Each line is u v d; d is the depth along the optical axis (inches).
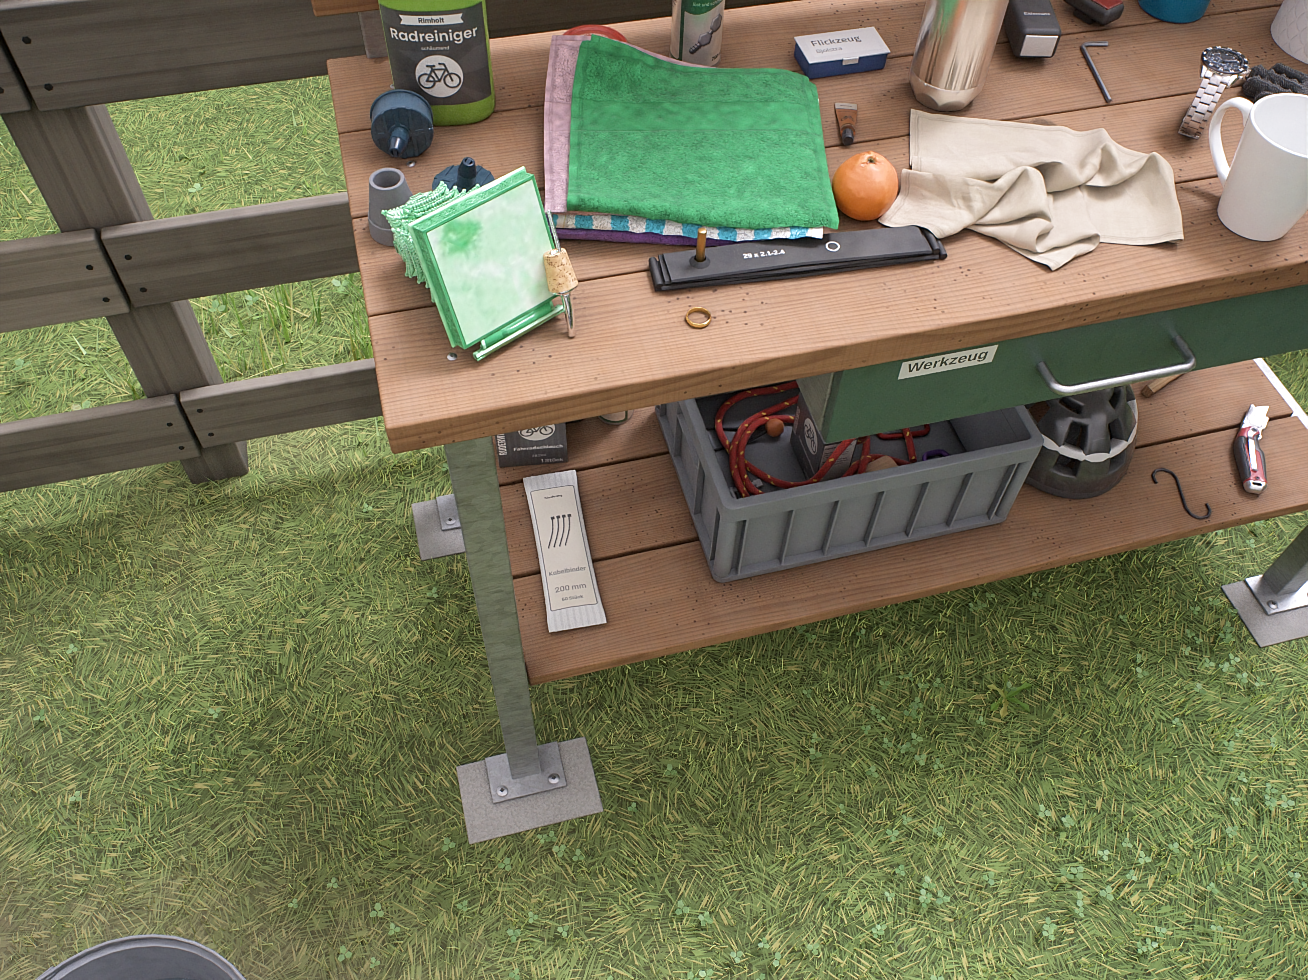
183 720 60.72
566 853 56.97
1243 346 42.48
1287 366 78.33
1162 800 59.39
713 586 54.62
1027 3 44.25
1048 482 57.61
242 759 59.50
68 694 61.45
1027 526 57.19
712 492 50.89
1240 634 65.49
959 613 65.87
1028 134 41.64
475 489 38.09
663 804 58.61
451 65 39.14
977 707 62.33
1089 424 55.83
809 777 59.68
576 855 56.92
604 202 36.18
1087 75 44.16
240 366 75.31
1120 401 56.44
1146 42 45.64
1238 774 60.36
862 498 52.14
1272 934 55.43
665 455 59.34
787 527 52.13
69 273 54.35
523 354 34.60
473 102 40.55
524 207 32.92
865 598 54.43
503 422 33.91
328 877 55.97
